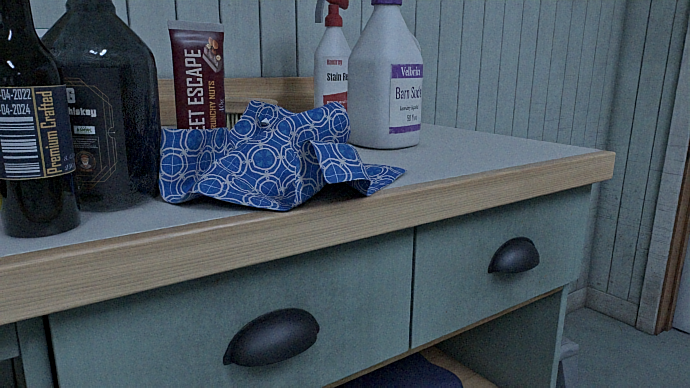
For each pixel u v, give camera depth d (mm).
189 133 478
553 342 868
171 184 478
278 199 478
